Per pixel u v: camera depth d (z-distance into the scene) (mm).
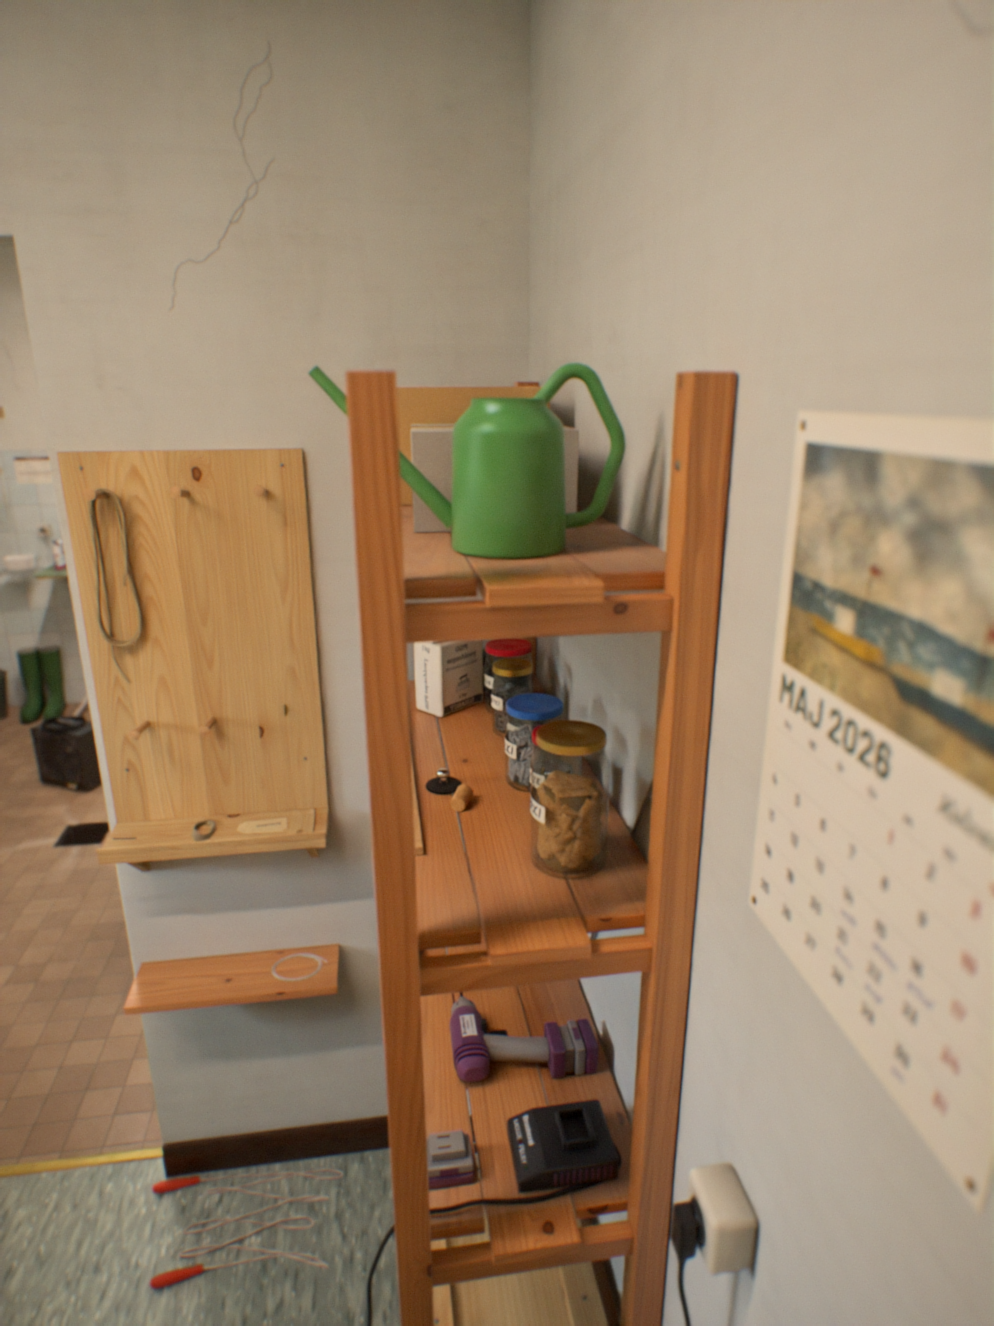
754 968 738
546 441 828
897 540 504
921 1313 518
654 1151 965
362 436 675
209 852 1661
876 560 526
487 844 1051
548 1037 1237
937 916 484
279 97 1421
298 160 1454
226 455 1567
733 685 753
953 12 435
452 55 1442
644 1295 1037
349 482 1633
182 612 1642
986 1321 460
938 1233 498
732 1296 825
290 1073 2033
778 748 670
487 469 826
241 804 1784
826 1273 635
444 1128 1144
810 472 600
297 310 1526
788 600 642
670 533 771
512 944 861
